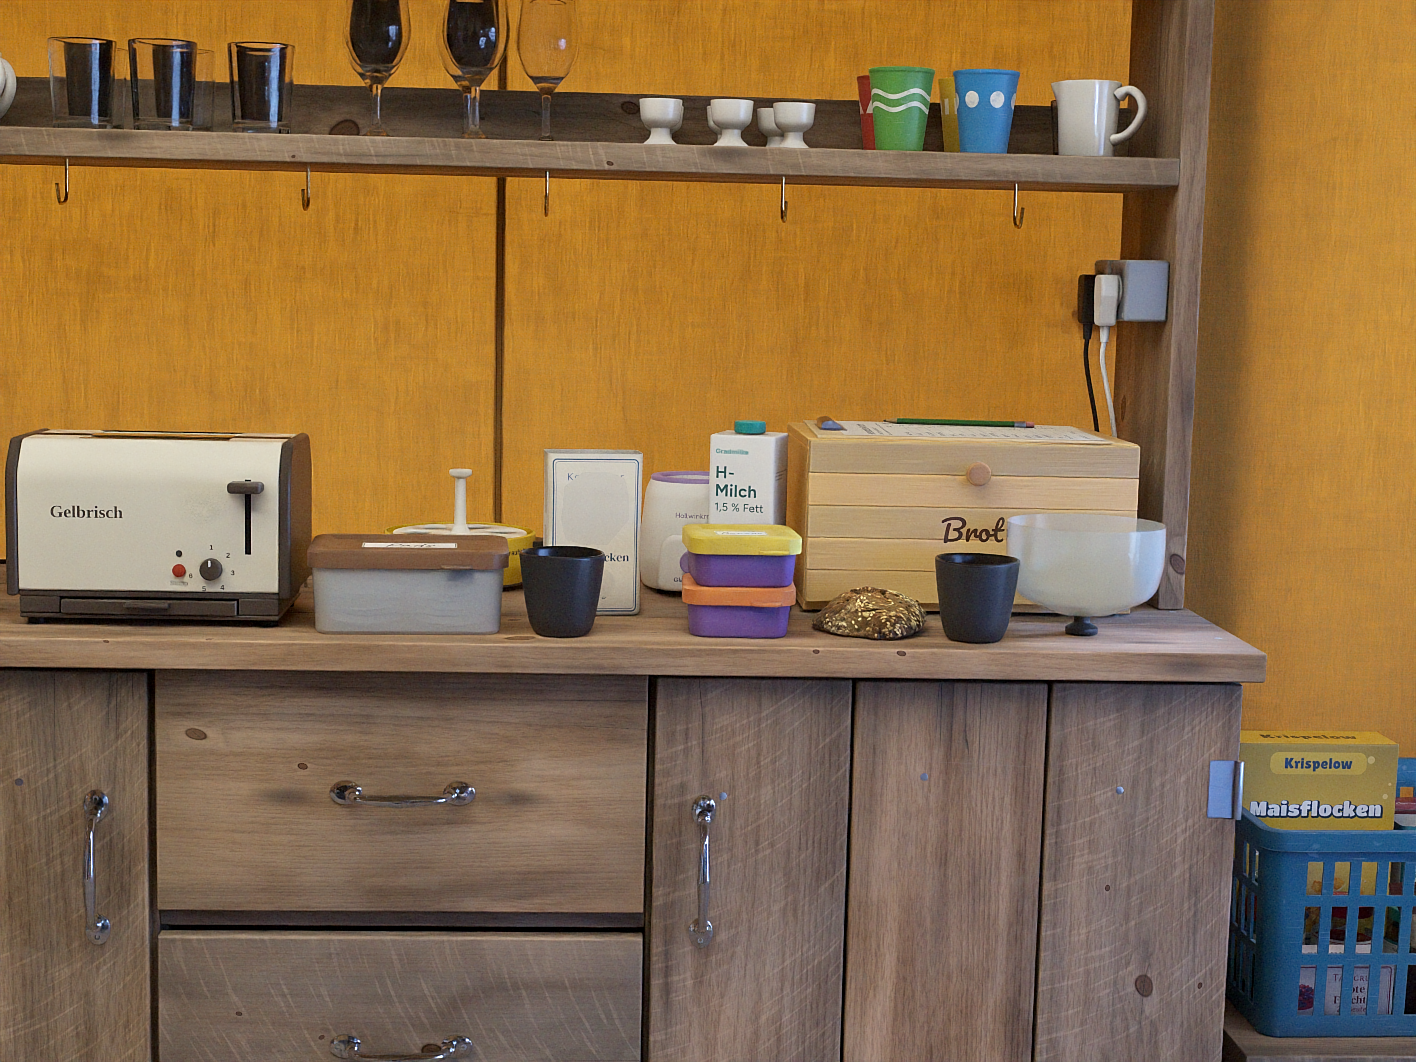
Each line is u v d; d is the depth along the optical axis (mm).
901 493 2232
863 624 2109
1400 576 2650
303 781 2065
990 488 2237
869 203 2548
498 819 2081
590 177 2418
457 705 2064
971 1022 2135
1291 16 2552
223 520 2063
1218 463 2620
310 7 2481
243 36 2479
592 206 2541
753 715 2082
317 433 2551
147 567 2065
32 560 2057
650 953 2114
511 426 2564
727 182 2467
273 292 2525
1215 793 2118
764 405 2580
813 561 2236
